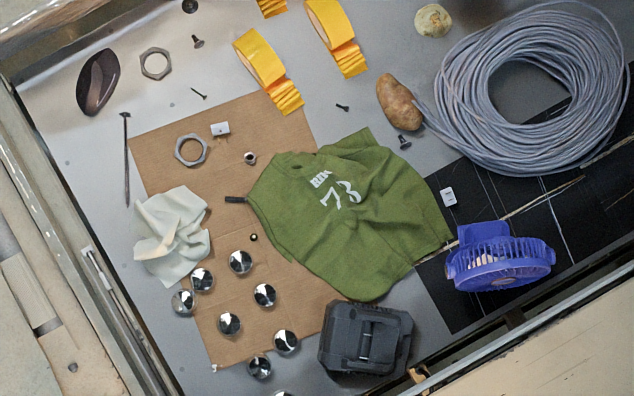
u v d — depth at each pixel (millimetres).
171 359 2329
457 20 2347
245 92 2348
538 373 2154
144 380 2197
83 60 2355
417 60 2345
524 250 2210
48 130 2350
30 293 2226
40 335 2235
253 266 2329
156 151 2341
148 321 2333
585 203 2327
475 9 2348
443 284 2325
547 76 2340
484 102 2249
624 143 2330
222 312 2327
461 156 2336
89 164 2346
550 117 2335
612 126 2258
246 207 2334
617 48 2262
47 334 2224
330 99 2345
